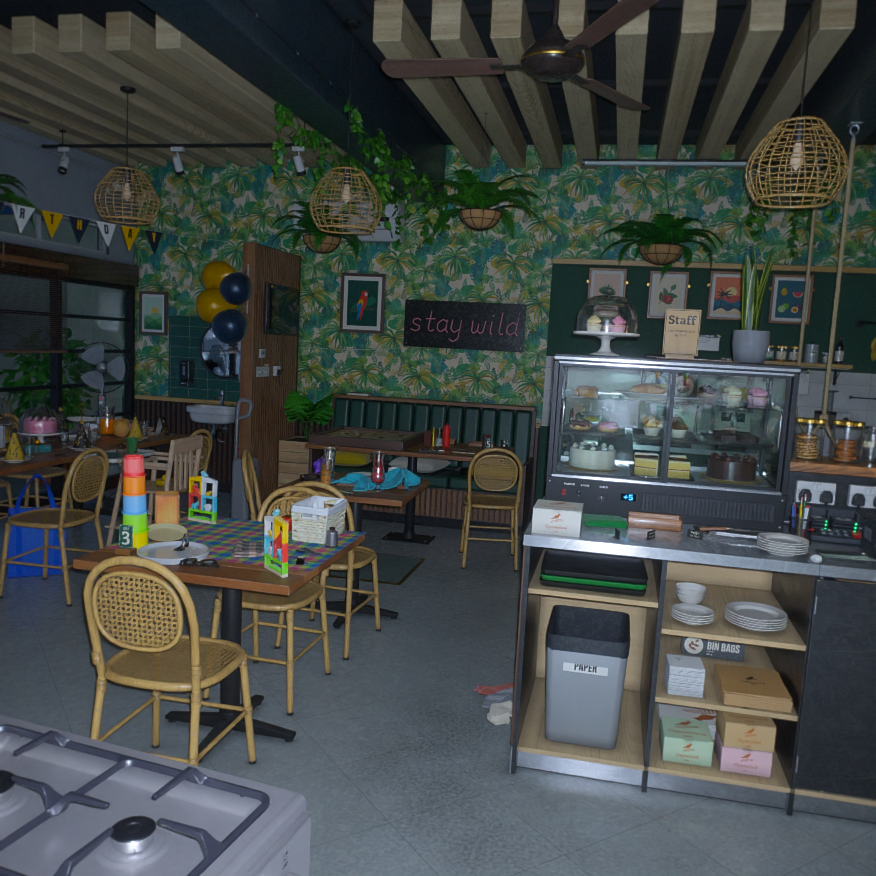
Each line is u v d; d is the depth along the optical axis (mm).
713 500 3127
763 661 3208
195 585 4947
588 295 6927
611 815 2712
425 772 2925
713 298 6717
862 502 3181
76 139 6280
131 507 2875
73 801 1040
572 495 3248
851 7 3378
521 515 6667
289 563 2851
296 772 2879
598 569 2997
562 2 3628
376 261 7324
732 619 2839
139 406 8002
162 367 7913
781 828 2684
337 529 3256
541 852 2492
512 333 7087
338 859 2407
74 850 1005
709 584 3369
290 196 7434
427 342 7274
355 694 3541
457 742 3159
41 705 3279
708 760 2867
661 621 2785
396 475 4446
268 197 7482
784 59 4201
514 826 2621
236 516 5814
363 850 2456
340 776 2868
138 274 7851
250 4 3381
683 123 4906
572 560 3107
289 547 3068
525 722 3142
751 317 3359
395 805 2705
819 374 6611
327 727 3226
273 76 3893
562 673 2949
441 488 6807
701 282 6733
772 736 2801
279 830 1055
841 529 3012
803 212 6143
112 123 5806
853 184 6401
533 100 4616
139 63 4318
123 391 8037
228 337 6309
